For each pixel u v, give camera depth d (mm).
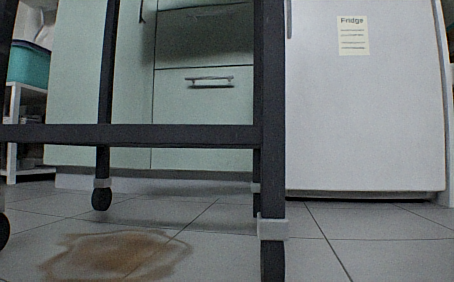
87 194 929
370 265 360
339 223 599
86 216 618
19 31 1744
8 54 365
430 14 766
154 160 901
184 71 901
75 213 640
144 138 317
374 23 798
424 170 745
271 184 301
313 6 837
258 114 657
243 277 335
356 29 808
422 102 758
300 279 327
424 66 762
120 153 926
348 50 809
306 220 631
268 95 308
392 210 720
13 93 1076
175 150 889
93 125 322
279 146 303
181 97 897
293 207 783
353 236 500
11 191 887
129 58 944
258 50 668
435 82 753
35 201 749
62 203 749
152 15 939
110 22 702
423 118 755
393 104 774
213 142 311
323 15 830
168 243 458
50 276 301
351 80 802
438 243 427
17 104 1091
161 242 461
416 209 719
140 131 318
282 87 308
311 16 837
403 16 782
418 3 775
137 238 477
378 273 332
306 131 817
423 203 802
